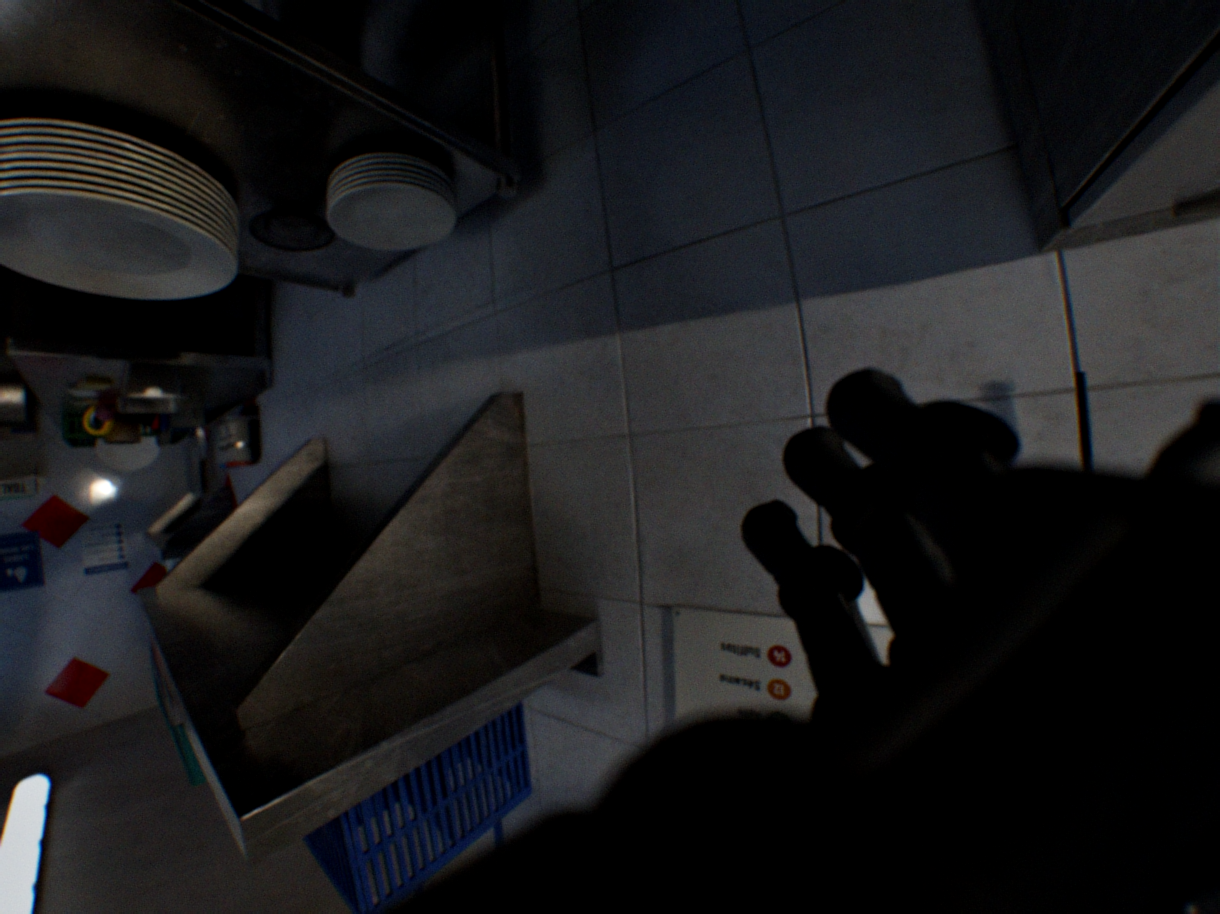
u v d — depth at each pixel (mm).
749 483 430
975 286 298
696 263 451
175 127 360
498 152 508
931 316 320
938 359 319
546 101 564
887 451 53
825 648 64
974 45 278
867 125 335
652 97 465
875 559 59
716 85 416
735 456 438
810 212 374
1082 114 175
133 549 2059
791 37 364
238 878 1074
